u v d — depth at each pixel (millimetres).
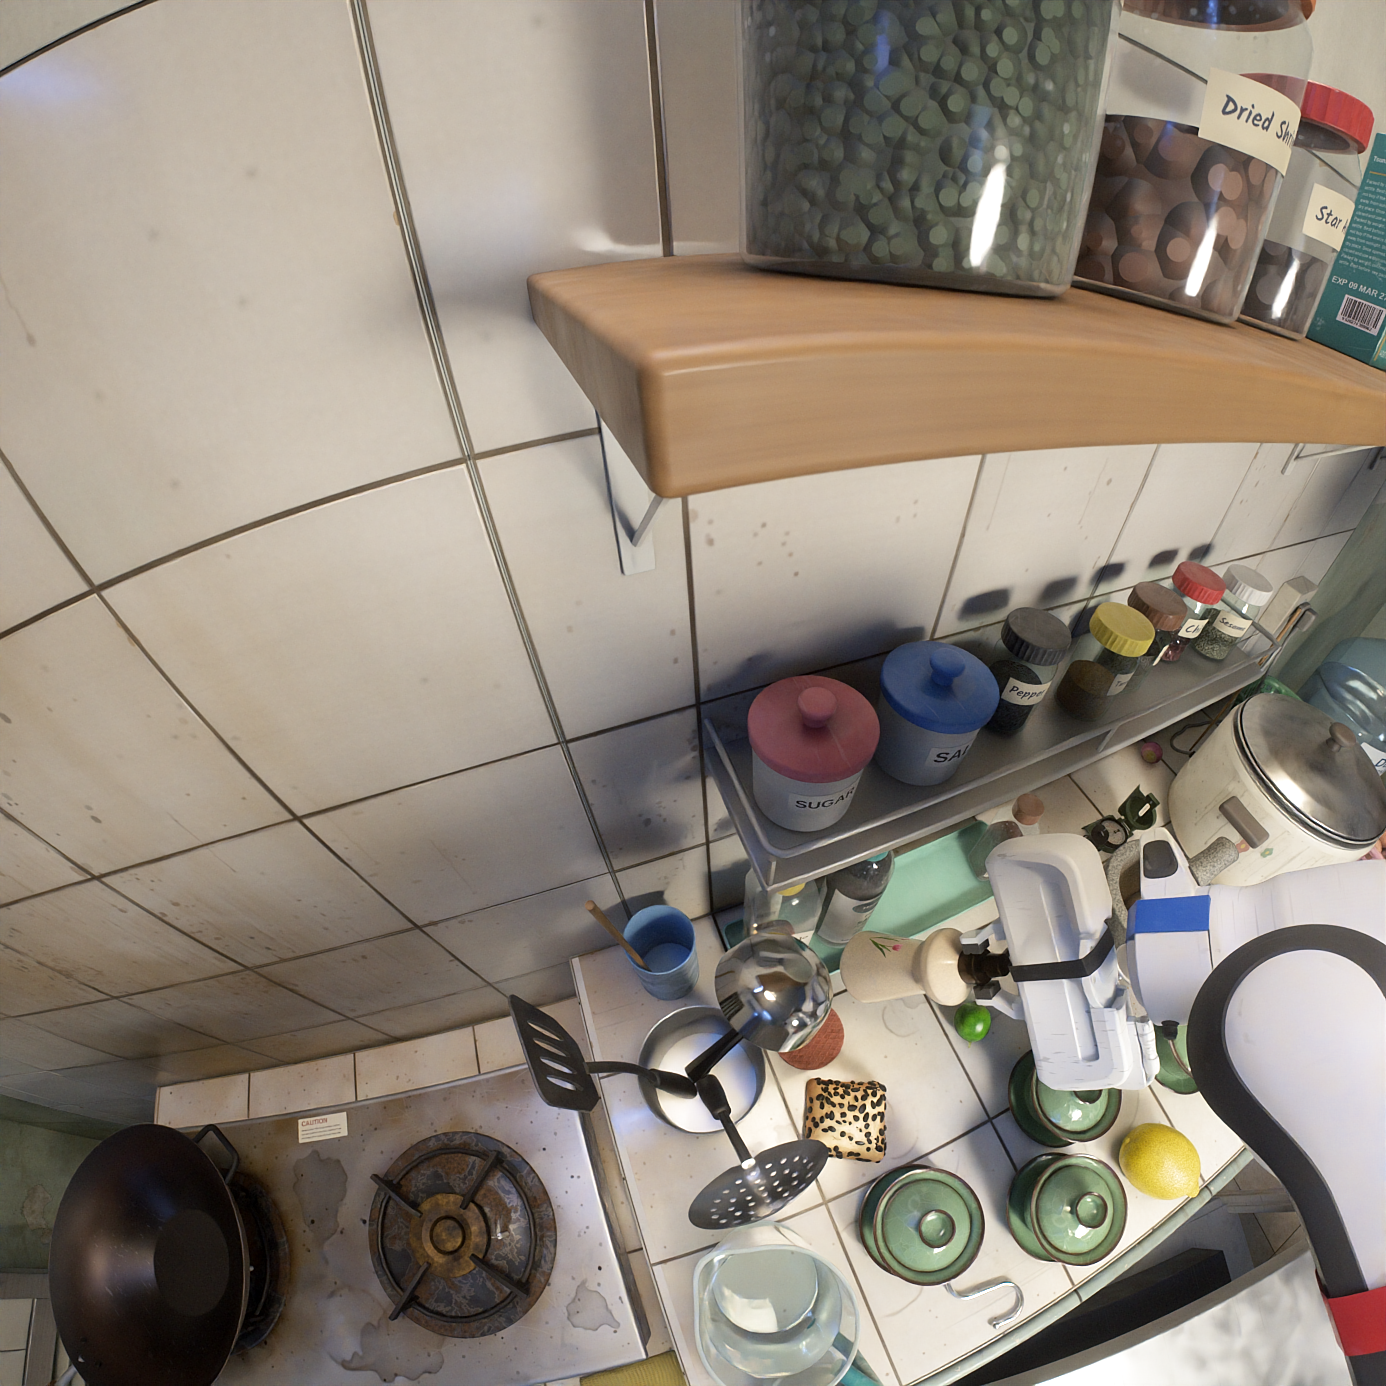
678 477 67
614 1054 563
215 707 258
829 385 64
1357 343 179
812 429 68
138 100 83
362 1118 555
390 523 230
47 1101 582
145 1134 420
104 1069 539
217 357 154
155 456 167
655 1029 465
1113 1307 622
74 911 317
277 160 118
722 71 139
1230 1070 150
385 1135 543
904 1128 491
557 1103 284
